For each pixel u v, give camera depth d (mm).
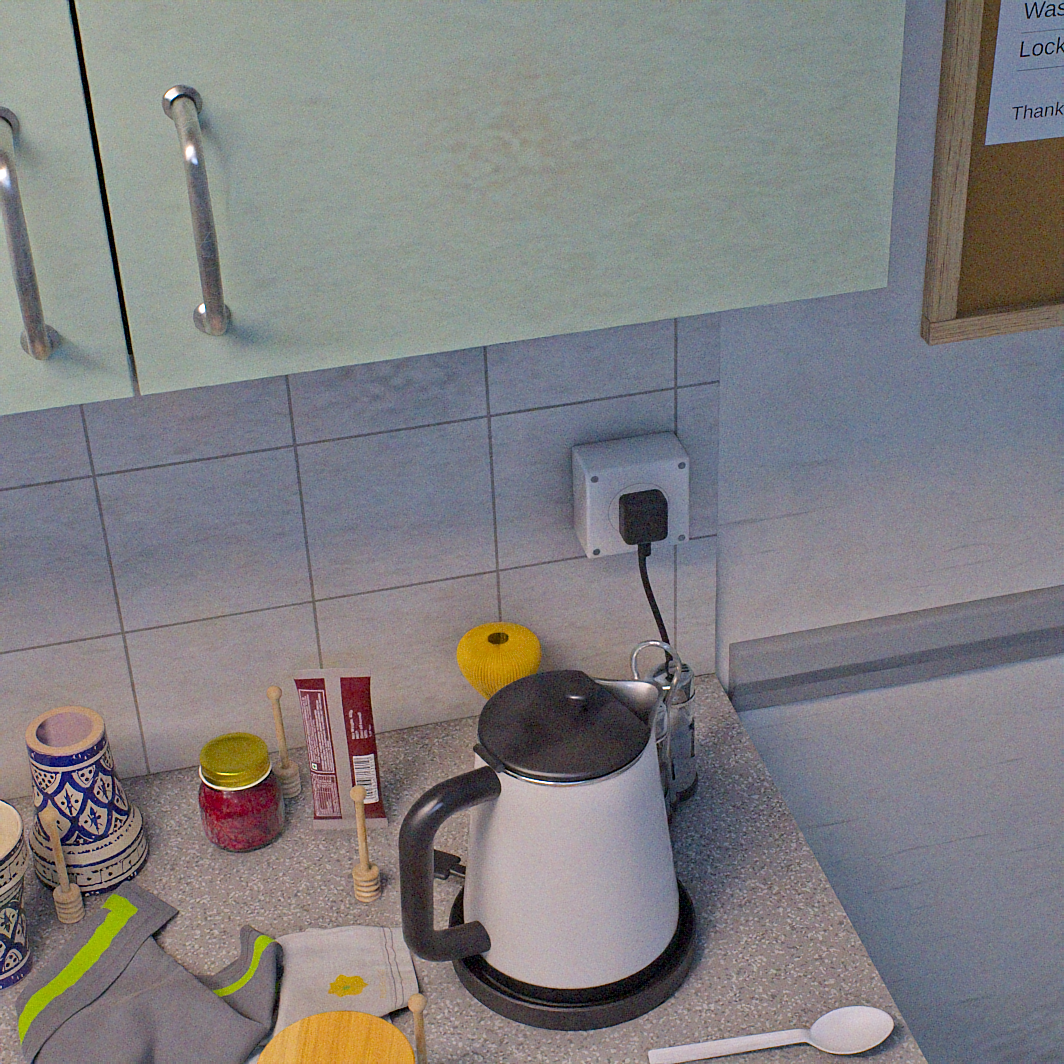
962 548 1831
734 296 1240
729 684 1846
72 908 1583
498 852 1440
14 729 1675
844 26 1162
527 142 1152
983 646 1879
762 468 1729
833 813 1972
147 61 1074
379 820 1666
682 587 1766
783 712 1885
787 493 1750
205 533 1619
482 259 1185
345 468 1618
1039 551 1856
